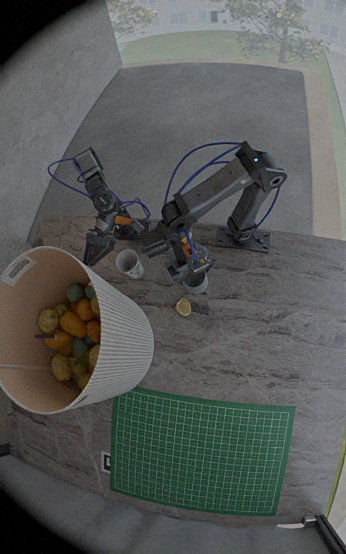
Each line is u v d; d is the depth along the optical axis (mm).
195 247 789
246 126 2311
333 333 913
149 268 983
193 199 638
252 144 2240
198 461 784
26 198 1885
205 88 2511
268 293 955
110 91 2577
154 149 2237
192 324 926
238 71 2626
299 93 2498
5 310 599
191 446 800
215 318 931
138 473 762
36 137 1780
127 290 960
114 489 733
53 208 2085
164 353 897
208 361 890
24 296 672
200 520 773
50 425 800
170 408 840
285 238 1015
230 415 834
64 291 831
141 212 2046
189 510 721
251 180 623
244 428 820
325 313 933
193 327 923
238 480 761
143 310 939
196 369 882
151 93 2512
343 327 918
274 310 938
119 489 735
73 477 737
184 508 721
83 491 708
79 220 1047
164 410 837
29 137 1687
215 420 829
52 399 607
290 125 2324
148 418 827
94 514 587
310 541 571
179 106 2417
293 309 939
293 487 749
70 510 545
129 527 580
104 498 772
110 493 728
